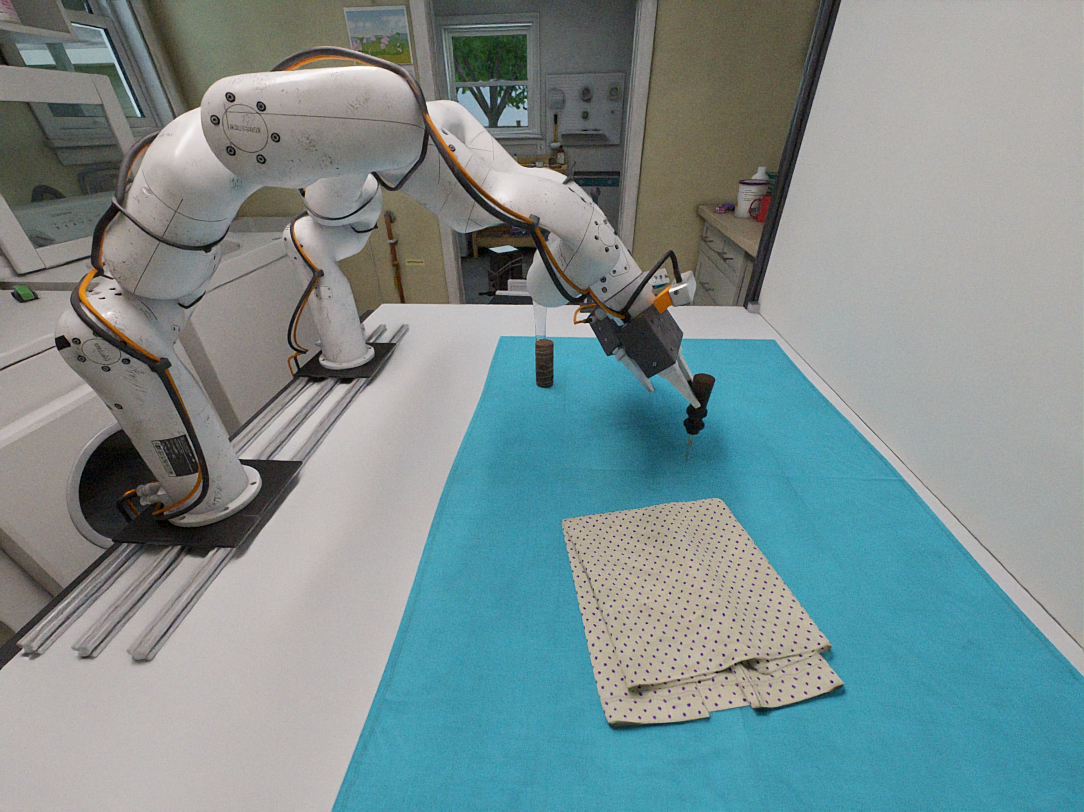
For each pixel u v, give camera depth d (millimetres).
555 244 555
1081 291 496
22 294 1129
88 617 538
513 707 446
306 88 386
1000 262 589
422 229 2425
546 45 4278
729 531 608
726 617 499
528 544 617
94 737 432
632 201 2253
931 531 624
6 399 891
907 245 751
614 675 464
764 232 1243
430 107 620
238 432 863
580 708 444
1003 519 576
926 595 541
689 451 782
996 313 593
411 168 458
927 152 715
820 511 659
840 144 946
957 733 421
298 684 469
